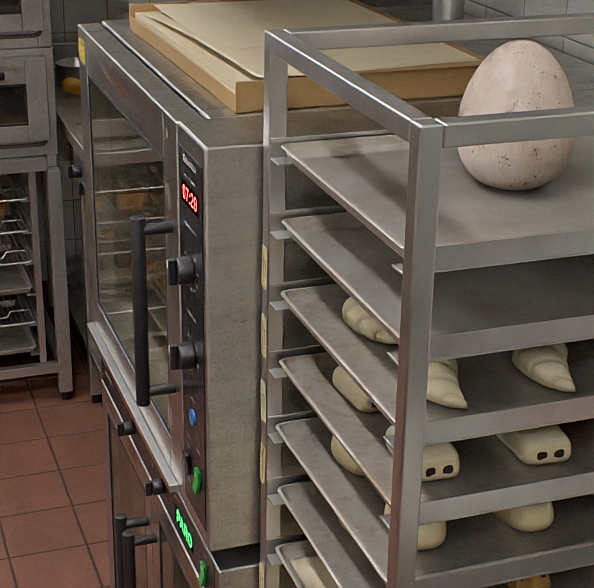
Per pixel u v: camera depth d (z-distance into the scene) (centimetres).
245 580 196.2
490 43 231.4
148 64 212.5
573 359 160.5
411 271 129.4
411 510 140.2
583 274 159.9
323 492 165.5
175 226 188.4
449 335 136.5
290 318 182.1
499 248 134.6
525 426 144.5
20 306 437.1
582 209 151.0
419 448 137.5
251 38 209.7
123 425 241.9
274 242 173.0
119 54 219.8
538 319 146.6
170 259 180.3
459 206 151.2
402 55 200.0
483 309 149.0
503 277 158.1
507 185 154.3
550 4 235.8
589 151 173.0
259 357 182.8
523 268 161.0
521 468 155.7
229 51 200.1
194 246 178.8
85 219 390.6
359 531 160.8
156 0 454.8
